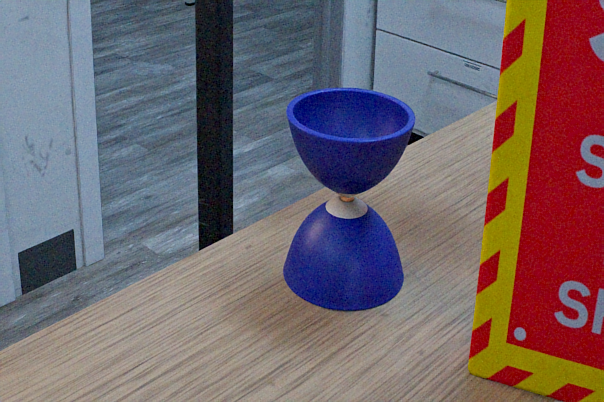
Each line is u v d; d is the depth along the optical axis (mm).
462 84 2712
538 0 522
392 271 707
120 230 2492
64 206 2228
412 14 2832
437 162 932
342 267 689
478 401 601
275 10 4437
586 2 510
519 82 543
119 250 2398
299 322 677
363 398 602
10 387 597
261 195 2701
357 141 641
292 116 677
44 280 2237
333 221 701
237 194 2702
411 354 646
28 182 2127
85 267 2318
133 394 597
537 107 544
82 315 675
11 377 607
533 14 526
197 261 748
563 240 564
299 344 653
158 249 2410
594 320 571
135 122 3160
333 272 690
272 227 802
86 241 2297
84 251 2304
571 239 561
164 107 3289
